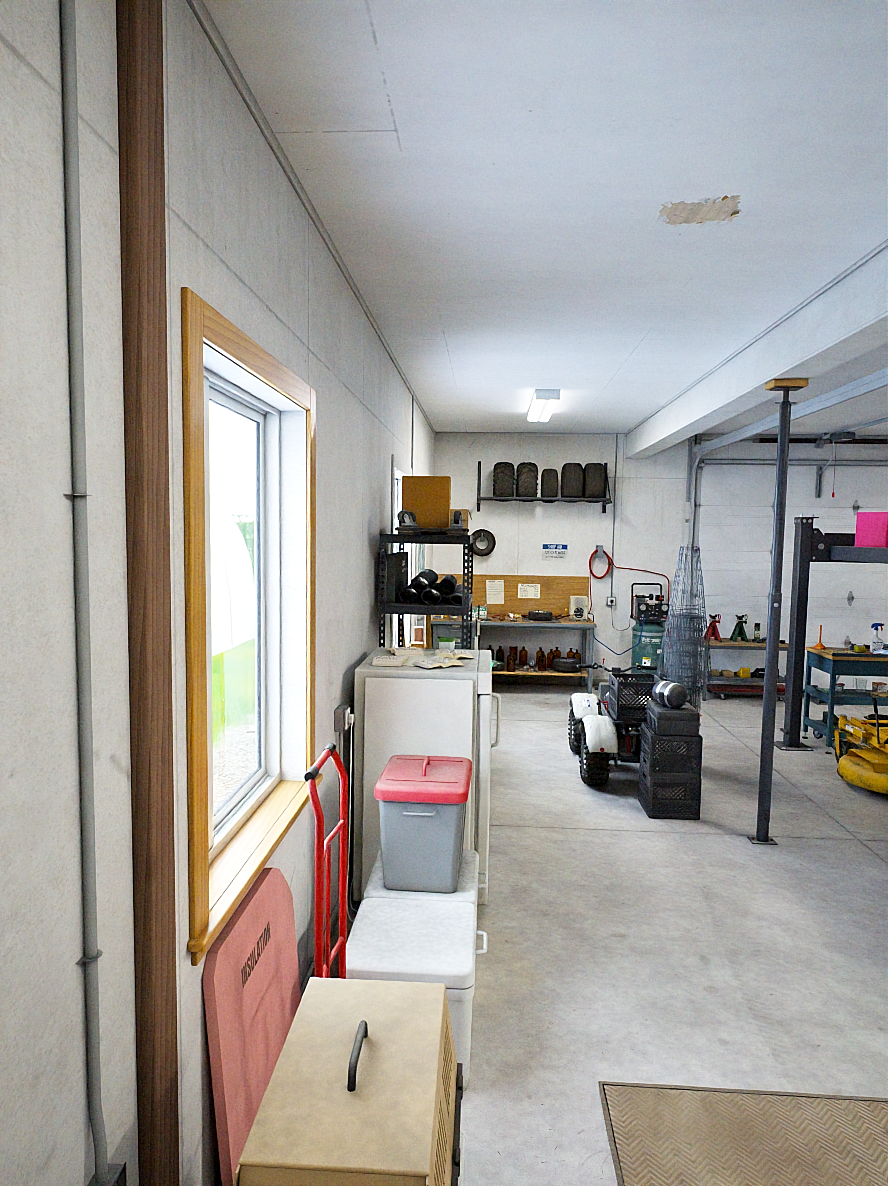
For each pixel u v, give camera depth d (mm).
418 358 5205
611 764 6026
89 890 1289
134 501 1421
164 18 1545
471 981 2433
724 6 1700
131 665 1448
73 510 1238
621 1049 2691
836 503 8725
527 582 9059
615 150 2345
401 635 5289
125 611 1432
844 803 5223
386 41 1840
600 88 2020
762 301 3825
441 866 2929
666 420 6820
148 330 1417
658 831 4677
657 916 3634
